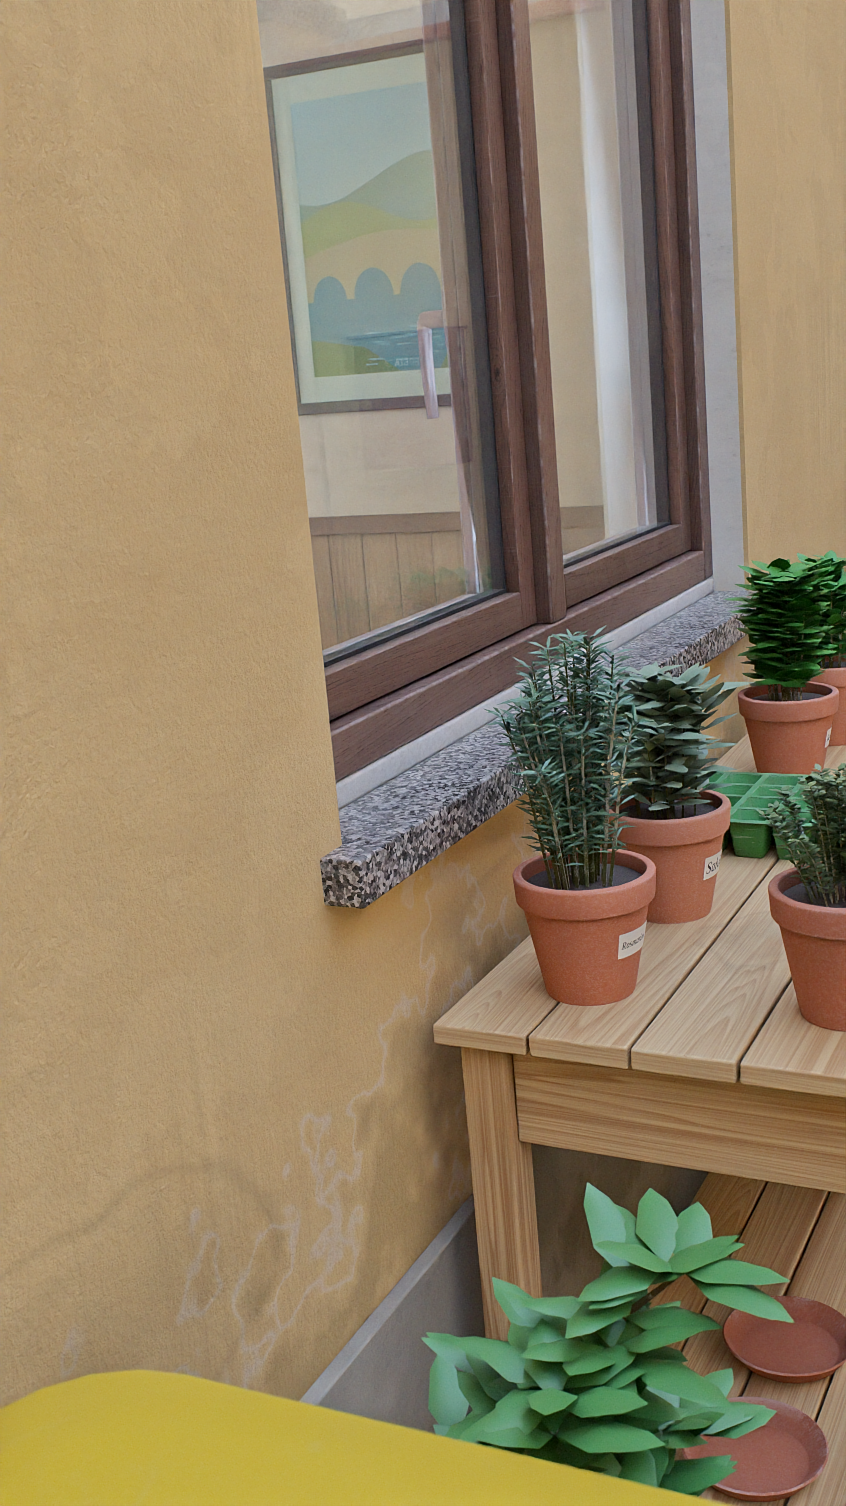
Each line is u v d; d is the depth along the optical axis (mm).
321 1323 1377
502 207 1837
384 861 1369
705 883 1677
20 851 1004
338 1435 553
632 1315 941
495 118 1811
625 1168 2055
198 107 1151
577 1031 1439
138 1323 1135
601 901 1440
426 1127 1554
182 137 1134
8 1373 1010
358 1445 545
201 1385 593
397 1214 1503
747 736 2457
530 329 1885
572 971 1479
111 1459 537
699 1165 1425
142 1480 524
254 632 1242
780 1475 1631
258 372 1235
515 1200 1514
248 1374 1271
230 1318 1244
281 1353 1317
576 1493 515
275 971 1288
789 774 2038
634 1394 873
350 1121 1412
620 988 1492
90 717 1063
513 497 1897
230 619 1211
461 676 1732
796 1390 1770
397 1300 1476
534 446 1920
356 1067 1419
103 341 1062
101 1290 1094
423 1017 1539
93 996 1076
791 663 2140
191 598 1164
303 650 1311
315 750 1334
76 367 1037
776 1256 2030
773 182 2634
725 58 2390
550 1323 944
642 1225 962
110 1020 1093
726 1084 1392
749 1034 1402
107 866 1085
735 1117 1396
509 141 1838
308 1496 510
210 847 1197
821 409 3014
